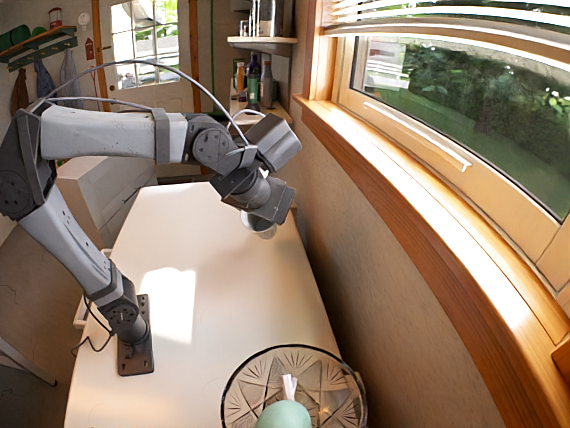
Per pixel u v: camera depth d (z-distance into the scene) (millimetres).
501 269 193
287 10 938
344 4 495
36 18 1240
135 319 399
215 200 837
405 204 293
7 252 1525
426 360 304
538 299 157
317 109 632
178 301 515
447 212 271
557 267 160
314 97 737
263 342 454
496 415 157
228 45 1993
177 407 333
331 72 694
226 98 2303
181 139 271
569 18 76
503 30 151
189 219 749
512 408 132
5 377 728
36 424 614
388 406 390
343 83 663
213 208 800
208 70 2101
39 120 165
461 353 238
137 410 313
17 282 1307
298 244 684
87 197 1221
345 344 624
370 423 453
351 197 560
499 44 158
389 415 381
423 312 323
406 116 422
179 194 859
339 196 629
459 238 232
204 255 633
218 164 310
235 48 2022
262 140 338
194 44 1913
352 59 599
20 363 642
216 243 672
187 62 2013
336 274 681
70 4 1313
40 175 209
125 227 701
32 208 204
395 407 366
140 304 484
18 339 961
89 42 1616
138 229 698
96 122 210
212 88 2156
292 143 358
